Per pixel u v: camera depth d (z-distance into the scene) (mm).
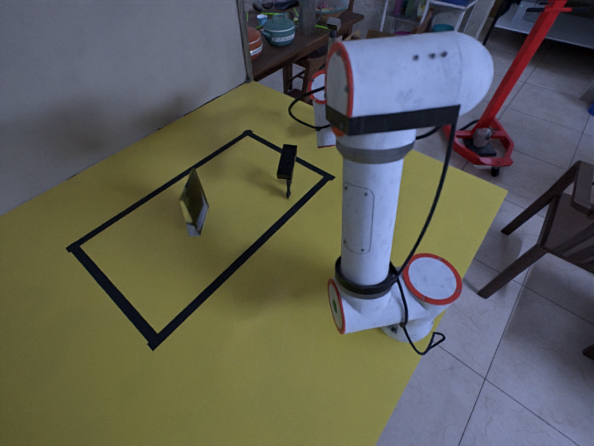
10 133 888
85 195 1030
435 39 345
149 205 996
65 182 1073
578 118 2538
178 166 1117
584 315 1480
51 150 999
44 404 639
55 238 916
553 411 1233
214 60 1311
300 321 741
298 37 1866
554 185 1419
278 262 849
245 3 4613
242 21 1296
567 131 2426
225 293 792
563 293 1555
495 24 3302
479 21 2860
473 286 1588
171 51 1142
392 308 562
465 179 1046
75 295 796
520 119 2544
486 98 2764
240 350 701
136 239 909
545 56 3288
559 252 1216
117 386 658
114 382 663
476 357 1368
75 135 1034
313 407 627
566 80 2947
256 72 1593
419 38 346
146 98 1162
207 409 628
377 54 331
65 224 951
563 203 1390
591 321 1461
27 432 608
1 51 791
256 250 875
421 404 1256
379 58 330
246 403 633
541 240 1285
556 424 1205
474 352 1381
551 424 1205
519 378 1311
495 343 1405
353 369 671
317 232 913
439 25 3007
